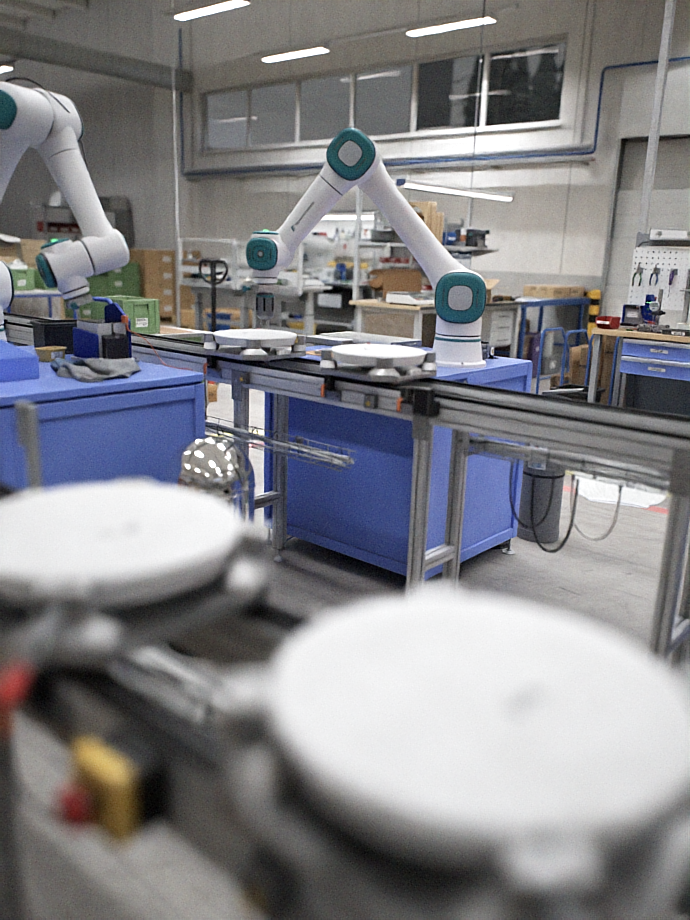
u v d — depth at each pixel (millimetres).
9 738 1041
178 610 906
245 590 962
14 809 1067
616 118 9124
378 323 8802
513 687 638
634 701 624
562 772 534
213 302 7353
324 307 12538
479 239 7934
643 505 4479
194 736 735
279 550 3495
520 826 485
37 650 703
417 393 2482
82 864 1768
